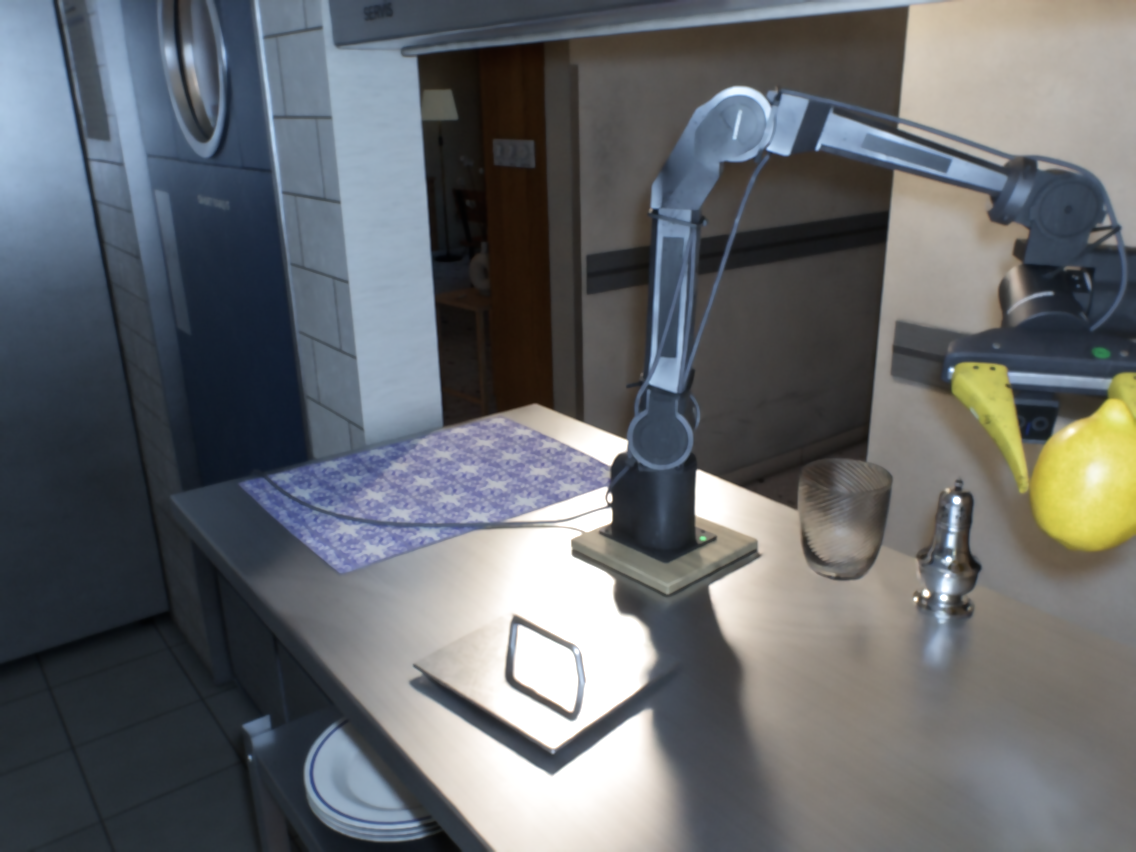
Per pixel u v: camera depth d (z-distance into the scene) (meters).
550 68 2.696
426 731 0.687
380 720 0.701
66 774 2.108
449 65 8.401
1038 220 0.753
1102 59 1.541
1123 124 1.537
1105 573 1.727
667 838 0.583
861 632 0.799
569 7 0.719
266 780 1.078
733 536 0.951
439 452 1.226
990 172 0.754
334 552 0.961
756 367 3.451
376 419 1.264
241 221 1.587
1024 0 1.618
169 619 2.732
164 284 2.080
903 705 0.704
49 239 2.279
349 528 1.014
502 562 0.934
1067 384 0.716
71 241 2.309
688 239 0.815
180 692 2.392
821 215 3.450
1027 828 0.585
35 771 2.119
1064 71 1.591
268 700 2.178
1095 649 0.768
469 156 8.760
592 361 2.961
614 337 2.991
